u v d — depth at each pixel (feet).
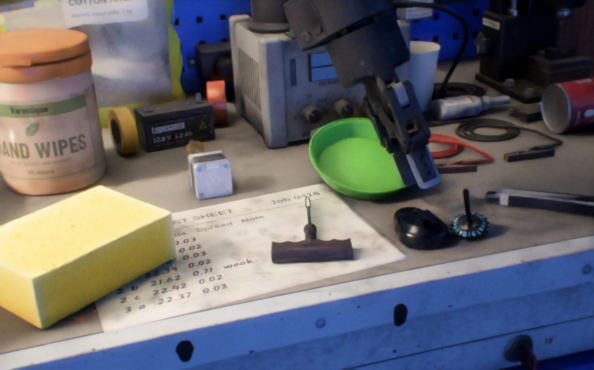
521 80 4.188
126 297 2.417
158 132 3.534
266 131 3.504
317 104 3.534
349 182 3.042
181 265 2.584
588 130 3.572
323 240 2.609
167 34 3.988
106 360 2.196
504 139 3.497
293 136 3.552
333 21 2.539
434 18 4.793
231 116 3.984
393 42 2.554
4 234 2.465
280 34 3.502
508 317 2.670
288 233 2.761
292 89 3.469
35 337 2.249
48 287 2.258
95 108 3.203
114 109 3.486
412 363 2.631
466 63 4.699
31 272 2.246
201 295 2.406
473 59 4.773
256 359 2.429
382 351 2.565
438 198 2.978
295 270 2.520
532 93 3.955
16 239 2.430
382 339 2.547
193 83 4.336
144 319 2.300
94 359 2.184
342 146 3.199
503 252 2.577
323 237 2.721
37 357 2.161
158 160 3.462
